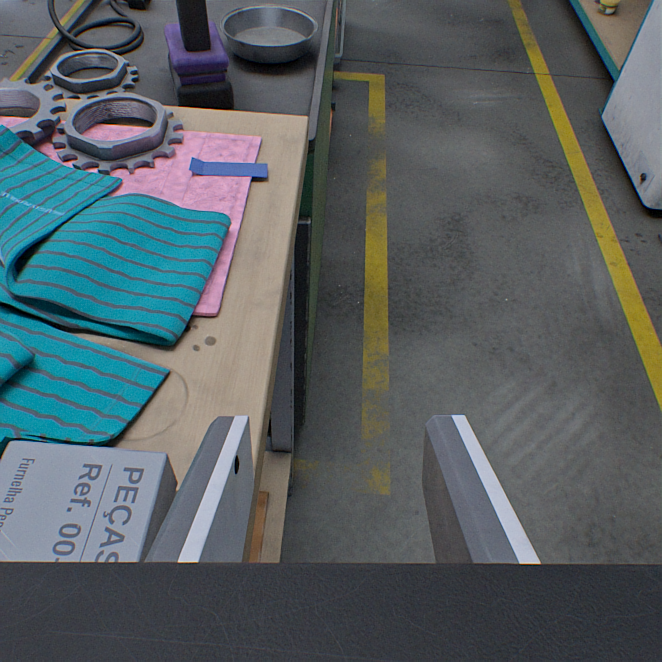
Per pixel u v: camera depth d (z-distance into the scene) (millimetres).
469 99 2450
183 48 721
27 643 58
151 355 411
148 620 60
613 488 1310
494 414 1426
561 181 2087
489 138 2256
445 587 63
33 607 62
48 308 421
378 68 2599
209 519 92
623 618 59
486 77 2587
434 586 64
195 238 469
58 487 298
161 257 457
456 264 1776
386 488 1287
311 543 1200
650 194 1911
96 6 965
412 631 58
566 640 57
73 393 382
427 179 2060
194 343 420
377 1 3104
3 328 406
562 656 56
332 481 1292
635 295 1720
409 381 1480
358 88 2471
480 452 112
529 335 1600
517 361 1538
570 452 1366
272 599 62
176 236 471
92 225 458
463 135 2262
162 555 84
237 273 469
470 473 105
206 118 621
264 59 829
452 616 60
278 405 1000
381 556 1189
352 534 1216
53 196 494
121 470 305
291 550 1189
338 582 64
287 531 1215
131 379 391
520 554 83
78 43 850
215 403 387
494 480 102
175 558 83
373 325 1599
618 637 57
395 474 1310
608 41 2442
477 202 1985
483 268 1769
